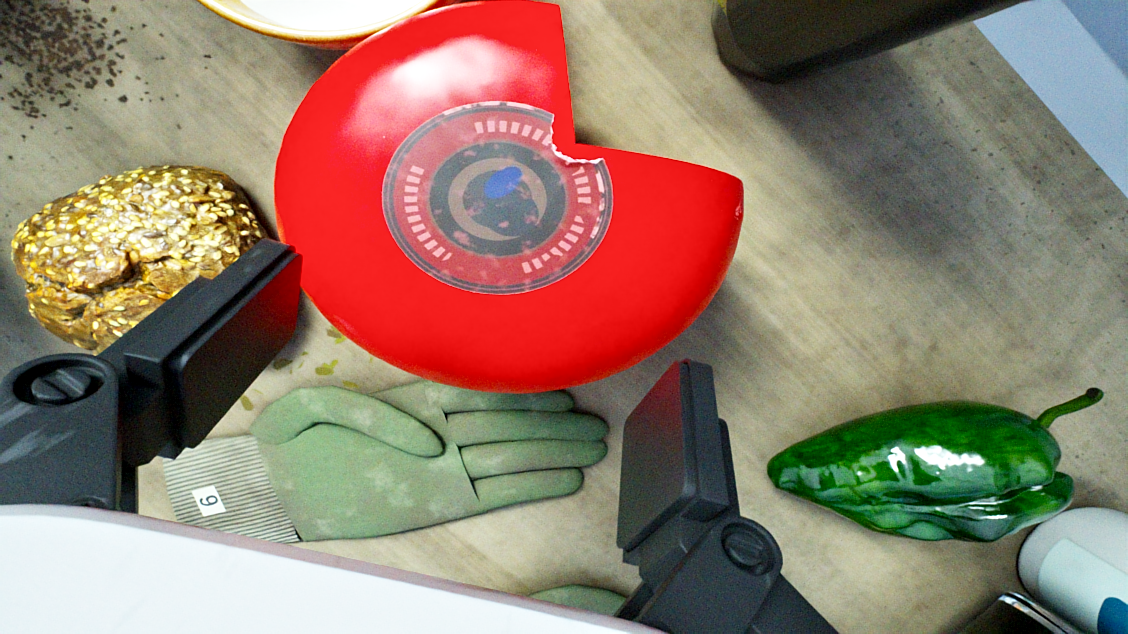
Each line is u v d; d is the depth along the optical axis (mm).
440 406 277
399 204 156
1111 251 282
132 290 235
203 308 93
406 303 160
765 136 272
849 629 308
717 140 272
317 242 161
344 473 281
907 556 302
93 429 74
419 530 296
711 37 266
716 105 270
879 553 302
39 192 270
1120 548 263
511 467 280
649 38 265
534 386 178
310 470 280
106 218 234
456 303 159
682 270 163
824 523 299
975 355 288
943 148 274
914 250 281
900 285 283
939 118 272
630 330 166
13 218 271
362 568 67
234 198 255
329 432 278
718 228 166
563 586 289
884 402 291
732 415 290
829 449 262
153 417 88
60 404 78
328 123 157
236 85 265
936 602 306
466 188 155
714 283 177
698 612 80
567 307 159
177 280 240
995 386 291
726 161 273
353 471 280
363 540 296
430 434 272
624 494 122
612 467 293
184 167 254
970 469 235
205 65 263
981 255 282
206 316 92
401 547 297
